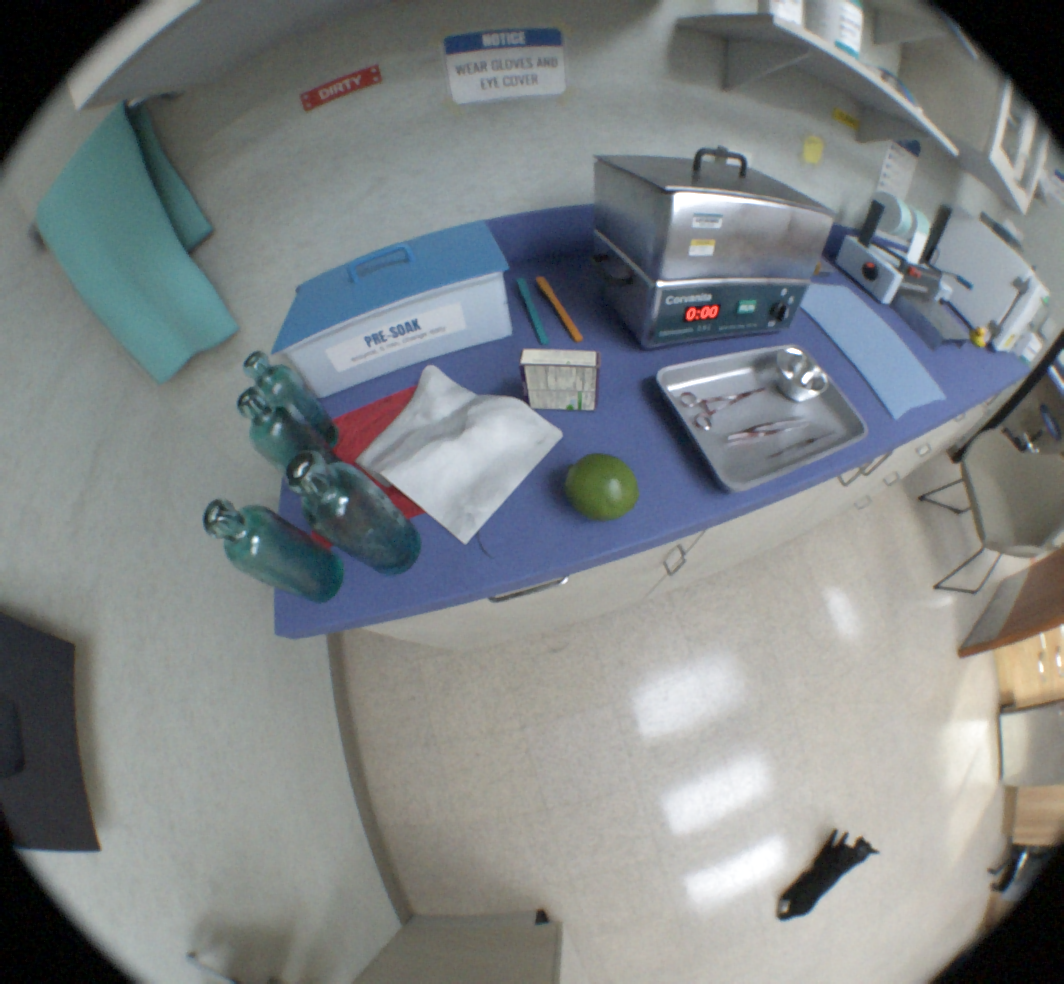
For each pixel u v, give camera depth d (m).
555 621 0.924
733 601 1.125
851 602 1.039
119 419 0.402
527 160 0.451
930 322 0.436
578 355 0.365
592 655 1.100
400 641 1.168
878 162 0.368
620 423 0.407
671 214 0.276
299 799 0.596
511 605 0.614
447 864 0.766
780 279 0.367
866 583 1.059
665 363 0.449
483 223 0.484
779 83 0.270
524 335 0.498
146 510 0.470
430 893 0.697
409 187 0.444
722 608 1.119
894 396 0.395
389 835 0.817
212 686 0.521
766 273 0.352
